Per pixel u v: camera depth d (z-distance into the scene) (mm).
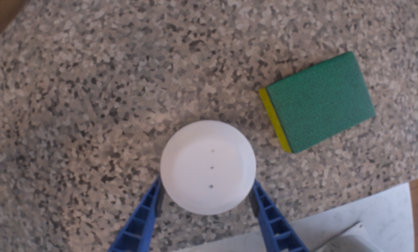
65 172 184
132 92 183
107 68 181
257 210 120
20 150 181
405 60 193
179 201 121
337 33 189
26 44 177
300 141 168
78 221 186
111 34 180
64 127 182
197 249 354
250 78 187
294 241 98
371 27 190
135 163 186
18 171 182
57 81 180
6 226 183
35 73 178
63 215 186
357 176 196
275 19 186
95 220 187
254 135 190
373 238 369
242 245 357
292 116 166
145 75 183
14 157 181
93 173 185
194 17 183
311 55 189
